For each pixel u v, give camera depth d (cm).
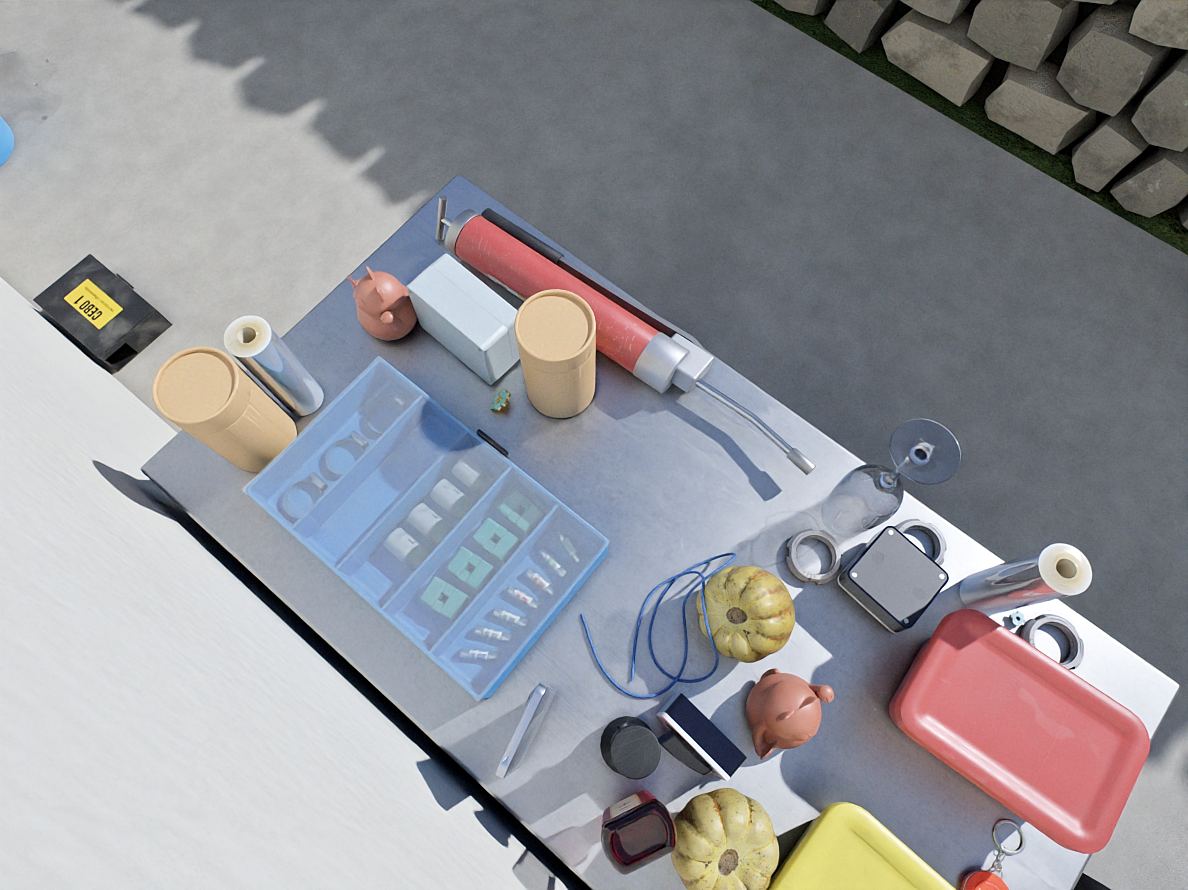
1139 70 178.6
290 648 71.9
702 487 84.4
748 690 77.4
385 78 217.9
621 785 74.3
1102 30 178.8
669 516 83.3
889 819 73.6
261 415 77.0
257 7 226.1
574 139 211.4
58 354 140.3
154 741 34.8
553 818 73.3
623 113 214.5
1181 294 196.3
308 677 67.3
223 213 202.3
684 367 84.8
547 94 216.5
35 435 70.1
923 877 64.3
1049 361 189.8
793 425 87.0
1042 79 197.7
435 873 47.9
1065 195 206.2
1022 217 203.8
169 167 207.0
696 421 87.1
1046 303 195.2
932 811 73.8
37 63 218.2
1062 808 66.5
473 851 58.8
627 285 196.2
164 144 209.5
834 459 85.7
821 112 215.1
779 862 72.3
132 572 55.2
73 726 30.8
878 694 77.3
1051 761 67.8
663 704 76.8
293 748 48.1
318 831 39.9
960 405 185.7
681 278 197.0
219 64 218.9
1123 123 192.2
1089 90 187.6
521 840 75.4
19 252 197.8
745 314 193.6
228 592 72.9
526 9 226.9
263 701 51.8
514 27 224.6
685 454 85.7
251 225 201.2
